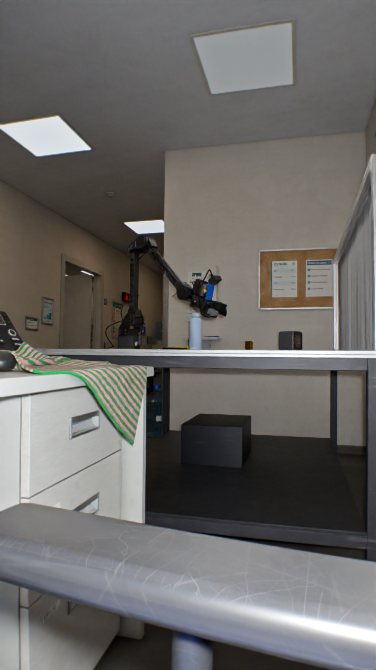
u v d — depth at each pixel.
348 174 3.396
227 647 1.090
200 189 3.684
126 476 1.144
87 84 2.820
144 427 1.150
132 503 1.137
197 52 2.491
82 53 2.516
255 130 3.406
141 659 1.041
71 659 0.875
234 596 0.174
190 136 3.515
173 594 0.181
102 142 3.623
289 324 3.458
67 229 5.736
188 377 3.639
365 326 1.718
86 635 0.941
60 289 5.570
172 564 0.198
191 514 1.424
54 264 5.427
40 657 0.766
